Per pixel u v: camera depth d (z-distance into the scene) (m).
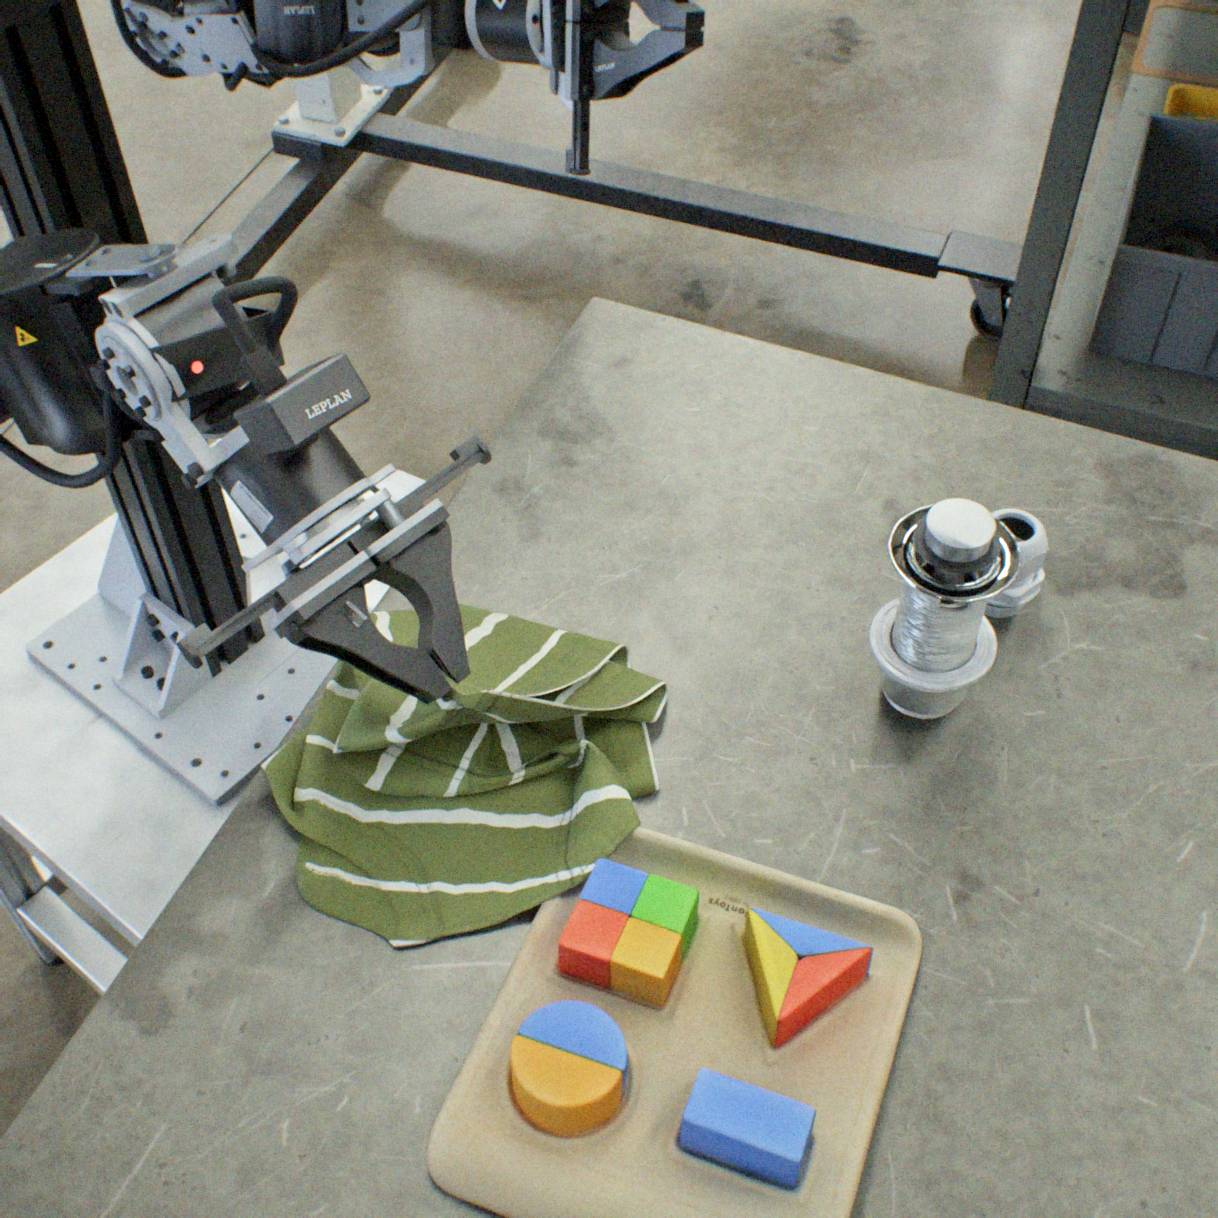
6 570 2.005
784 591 0.850
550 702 0.711
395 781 0.744
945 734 0.785
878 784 0.765
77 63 0.881
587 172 0.915
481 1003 0.692
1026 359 1.832
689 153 2.610
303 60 0.959
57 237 0.716
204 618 1.222
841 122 2.665
